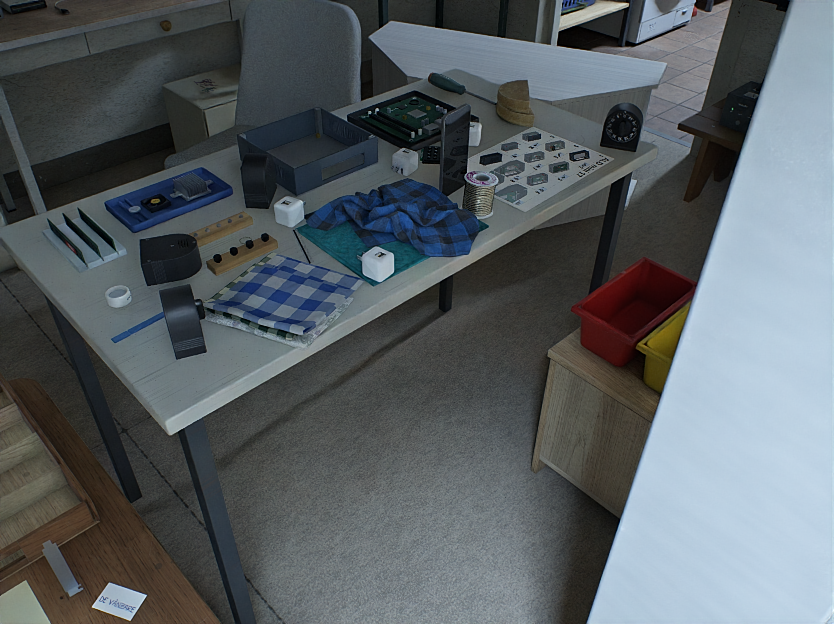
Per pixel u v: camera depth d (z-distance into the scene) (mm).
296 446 1835
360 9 3457
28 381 1372
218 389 948
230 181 1375
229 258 1154
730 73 2841
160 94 2957
